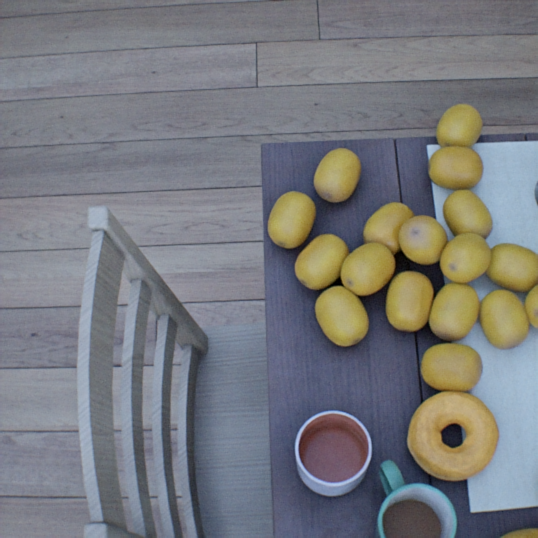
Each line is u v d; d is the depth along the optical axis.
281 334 1.045
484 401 1.003
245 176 2.009
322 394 1.010
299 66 2.159
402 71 2.153
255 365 1.334
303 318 1.055
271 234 1.068
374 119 2.086
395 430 0.990
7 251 1.916
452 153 1.098
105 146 2.046
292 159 1.161
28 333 1.823
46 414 1.739
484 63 2.168
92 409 0.865
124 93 2.121
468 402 0.966
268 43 2.192
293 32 2.211
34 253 1.913
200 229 1.945
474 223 1.055
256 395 1.312
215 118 2.085
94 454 0.838
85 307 0.908
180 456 1.214
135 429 0.998
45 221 1.951
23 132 2.065
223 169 2.018
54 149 2.042
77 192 1.987
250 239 1.934
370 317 1.056
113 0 2.263
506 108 2.105
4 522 1.628
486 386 1.011
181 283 1.883
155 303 1.148
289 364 1.027
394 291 1.023
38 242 1.926
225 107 2.100
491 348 1.034
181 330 1.244
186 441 1.227
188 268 1.899
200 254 1.916
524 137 1.180
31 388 1.764
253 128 2.072
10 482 1.668
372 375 1.021
